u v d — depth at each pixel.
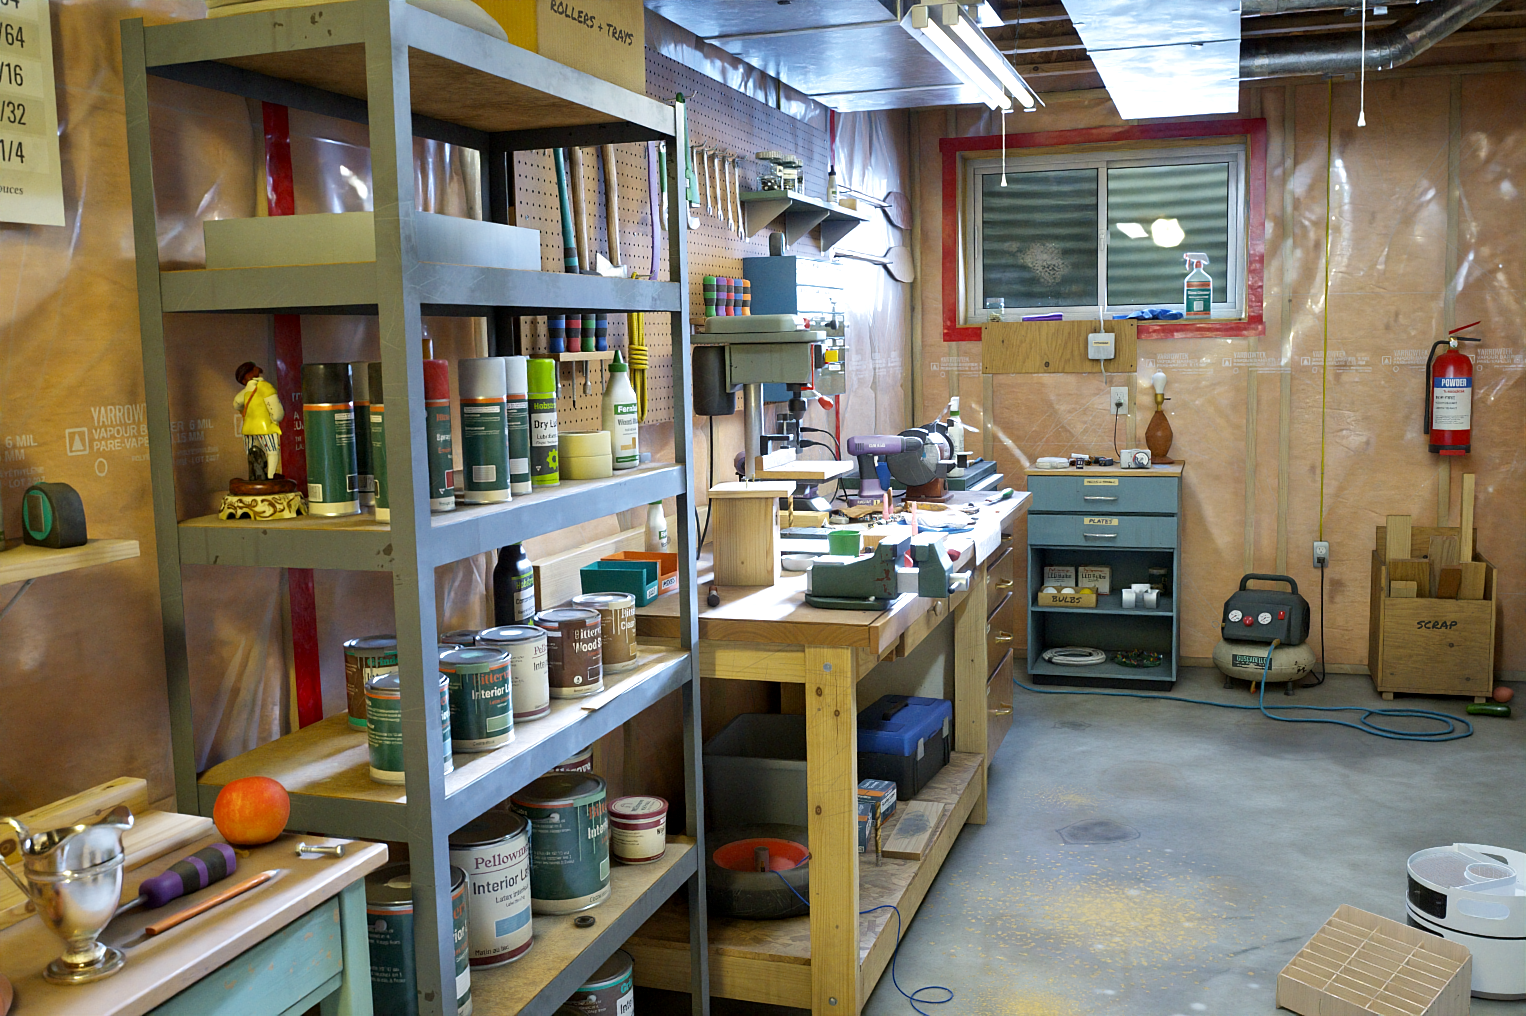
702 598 2.828
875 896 3.016
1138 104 4.752
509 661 1.964
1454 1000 2.742
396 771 1.787
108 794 1.626
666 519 3.394
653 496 2.351
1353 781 4.362
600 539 3.073
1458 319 5.458
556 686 2.208
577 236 2.851
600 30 2.232
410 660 1.685
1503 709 5.014
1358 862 3.698
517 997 1.972
